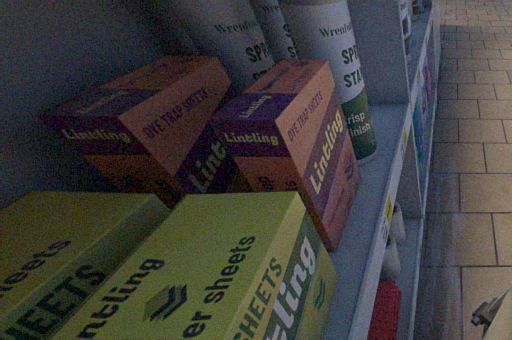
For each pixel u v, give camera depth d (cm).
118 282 16.0
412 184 68.8
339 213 31.8
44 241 17.9
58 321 16.6
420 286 76.8
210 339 13.9
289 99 22.7
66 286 16.8
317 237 24.3
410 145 61.4
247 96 23.0
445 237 88.5
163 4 32.6
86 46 26.2
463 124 135.7
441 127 133.5
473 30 245.9
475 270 80.5
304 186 24.6
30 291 15.7
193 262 16.9
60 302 16.6
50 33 24.1
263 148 22.0
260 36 33.2
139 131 21.5
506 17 278.9
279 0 28.8
